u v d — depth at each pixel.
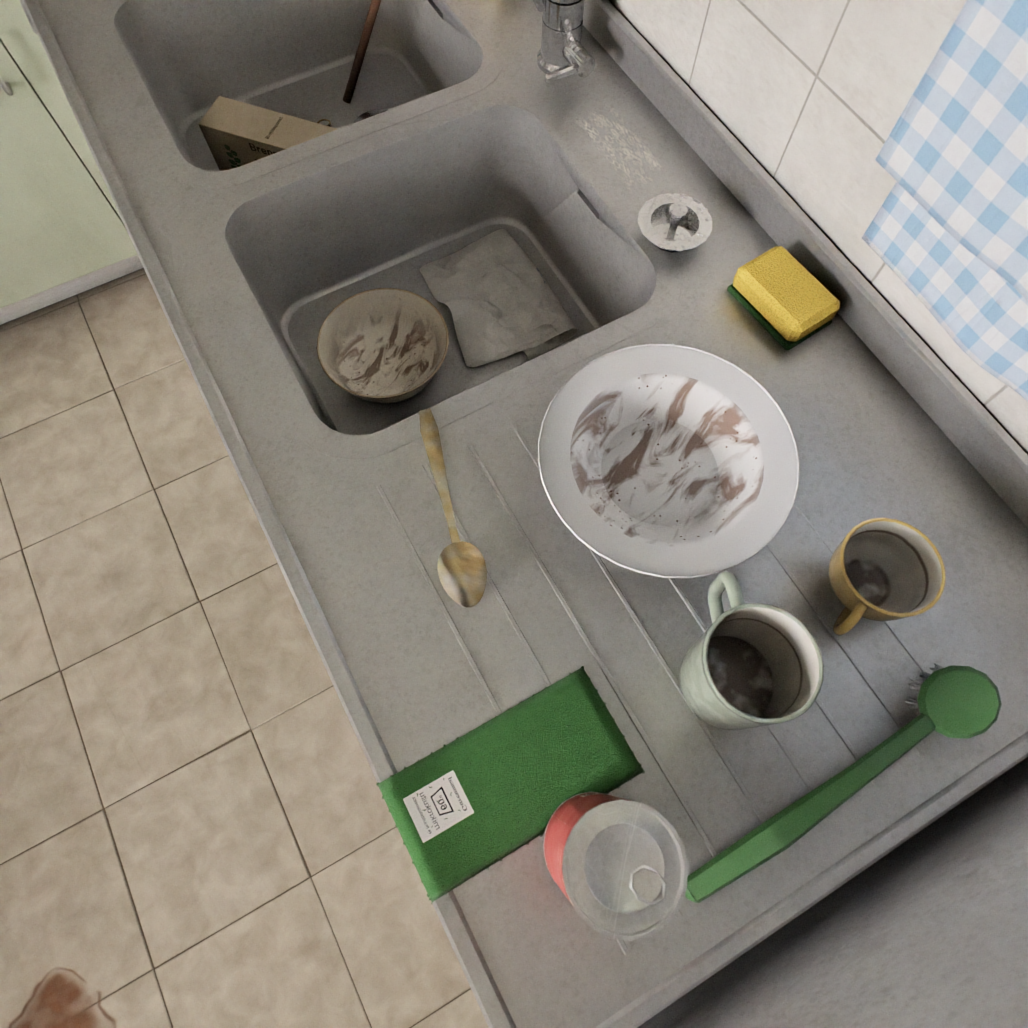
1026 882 0.422
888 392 0.668
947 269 0.539
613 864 0.419
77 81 0.821
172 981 1.255
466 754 0.540
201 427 1.671
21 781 1.379
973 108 0.423
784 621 0.504
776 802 0.534
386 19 1.035
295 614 1.504
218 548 1.559
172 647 1.477
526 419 0.656
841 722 0.556
